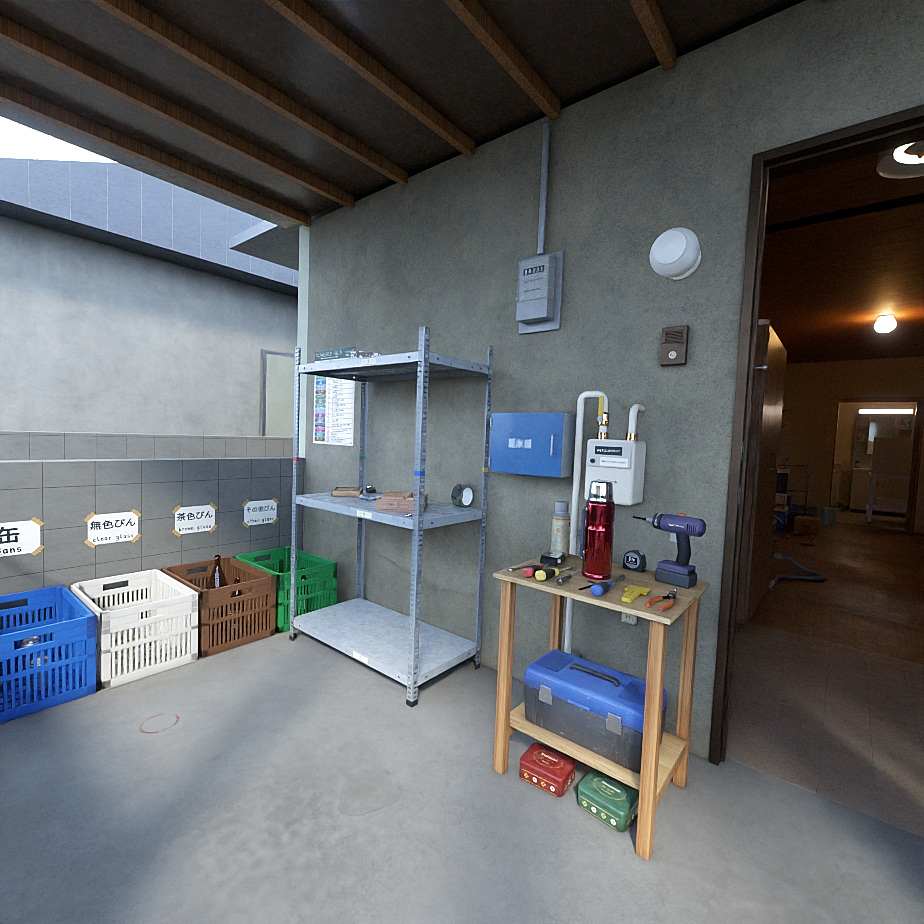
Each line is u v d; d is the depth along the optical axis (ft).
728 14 5.129
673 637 5.767
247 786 4.860
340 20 5.394
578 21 5.287
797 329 17.572
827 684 7.436
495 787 4.981
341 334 9.805
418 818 4.541
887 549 17.857
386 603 9.088
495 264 7.320
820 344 19.946
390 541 8.979
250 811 4.546
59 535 7.471
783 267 11.570
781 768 5.450
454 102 6.654
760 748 5.796
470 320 7.653
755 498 9.064
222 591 7.649
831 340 19.133
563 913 3.687
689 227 5.559
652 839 4.227
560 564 5.535
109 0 5.068
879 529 22.345
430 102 6.673
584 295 6.405
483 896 3.798
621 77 6.164
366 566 9.445
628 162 5.994
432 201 8.123
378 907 3.677
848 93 4.628
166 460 8.572
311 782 4.950
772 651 8.558
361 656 7.048
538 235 6.705
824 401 23.843
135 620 6.725
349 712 6.204
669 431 5.747
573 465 6.416
